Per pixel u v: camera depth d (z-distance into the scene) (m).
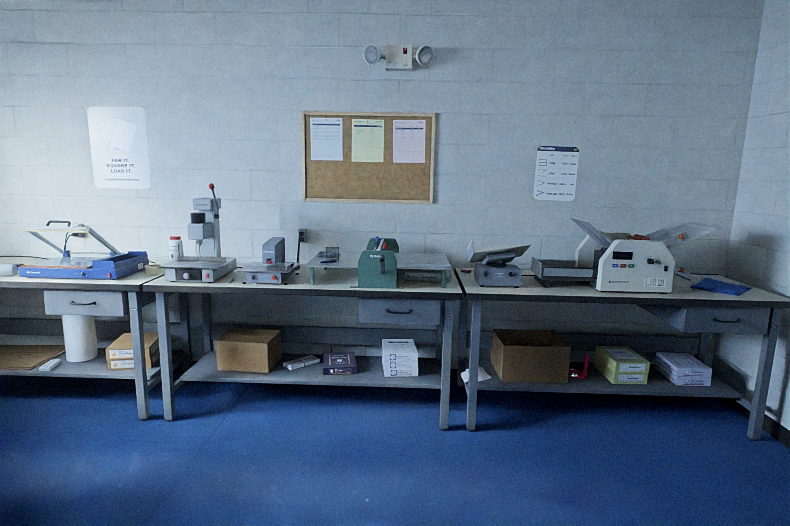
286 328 3.554
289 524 2.171
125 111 3.410
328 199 3.458
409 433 2.948
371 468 2.593
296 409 3.217
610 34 3.225
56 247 3.177
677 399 3.470
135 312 2.902
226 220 3.528
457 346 3.645
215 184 3.483
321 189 3.455
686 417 3.211
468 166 3.406
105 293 2.870
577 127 3.337
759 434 2.919
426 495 2.384
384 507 2.293
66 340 3.323
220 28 3.293
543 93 3.304
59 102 3.414
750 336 3.214
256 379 3.121
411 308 2.829
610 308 3.557
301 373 3.224
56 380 3.581
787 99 2.948
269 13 3.266
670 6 3.183
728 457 2.760
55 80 3.388
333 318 3.636
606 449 2.817
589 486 2.478
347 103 3.355
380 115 3.344
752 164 3.236
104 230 3.569
